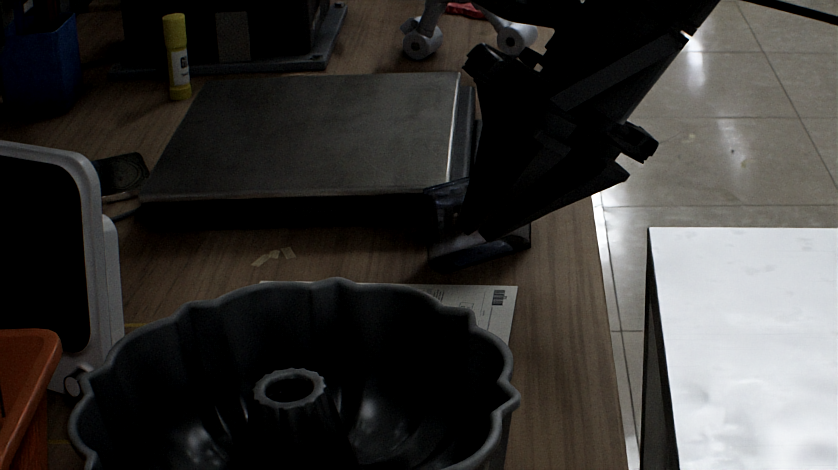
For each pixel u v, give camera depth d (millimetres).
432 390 861
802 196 3341
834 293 1163
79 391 894
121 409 790
